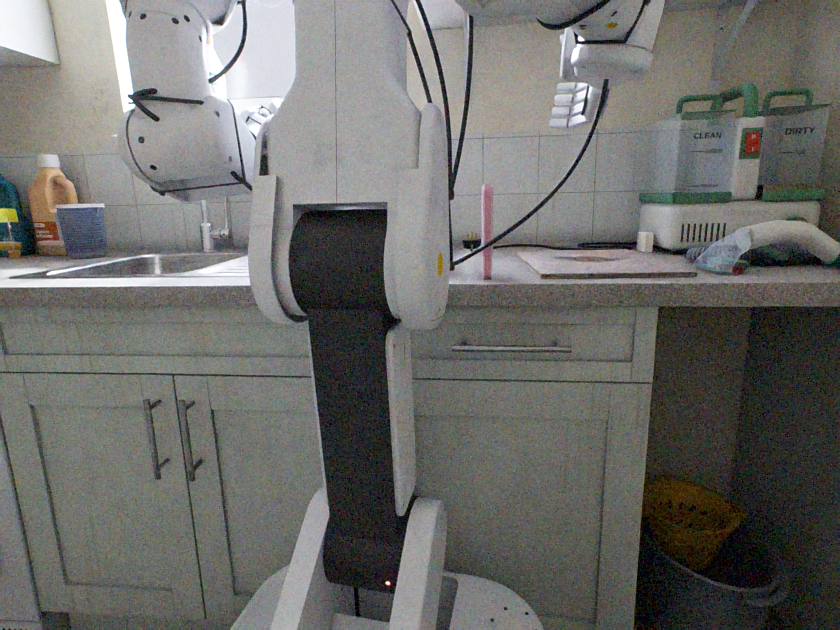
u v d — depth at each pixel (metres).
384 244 0.565
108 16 1.428
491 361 0.908
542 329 0.891
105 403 1.029
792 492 1.218
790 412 1.220
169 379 0.998
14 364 1.034
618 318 0.863
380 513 0.682
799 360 1.186
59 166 1.478
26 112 1.521
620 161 1.342
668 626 1.163
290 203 0.597
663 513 1.354
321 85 0.572
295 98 0.581
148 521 1.092
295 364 0.957
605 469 0.928
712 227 1.087
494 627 0.814
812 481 1.148
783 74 1.258
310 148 0.583
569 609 1.012
